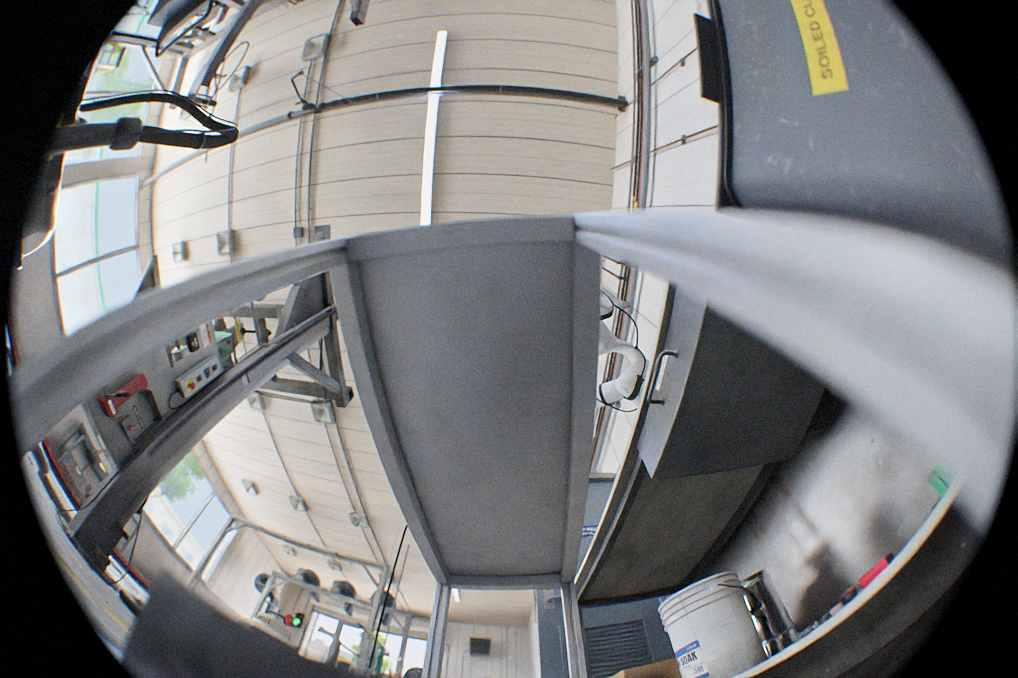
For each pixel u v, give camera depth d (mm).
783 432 653
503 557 761
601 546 984
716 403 605
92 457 1280
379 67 2425
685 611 474
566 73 2531
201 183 2680
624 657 1046
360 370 501
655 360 714
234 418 4146
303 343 2445
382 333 518
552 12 2201
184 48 1204
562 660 1063
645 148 1939
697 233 126
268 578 4853
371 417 536
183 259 2992
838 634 267
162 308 129
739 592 455
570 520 643
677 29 1227
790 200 269
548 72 2531
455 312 506
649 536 985
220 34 1490
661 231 163
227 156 2604
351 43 2242
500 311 506
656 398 714
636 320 2430
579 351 491
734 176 352
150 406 881
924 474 237
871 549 328
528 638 6430
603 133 2790
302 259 327
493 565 780
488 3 2144
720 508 953
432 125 2677
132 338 100
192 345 1221
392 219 3113
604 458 2940
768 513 832
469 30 2301
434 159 2892
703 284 127
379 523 4939
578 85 2585
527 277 486
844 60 96
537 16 2230
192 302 164
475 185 3008
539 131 2797
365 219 3099
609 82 2555
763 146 278
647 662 1003
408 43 2327
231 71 2053
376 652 2181
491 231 424
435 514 688
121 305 89
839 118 144
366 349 497
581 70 2511
